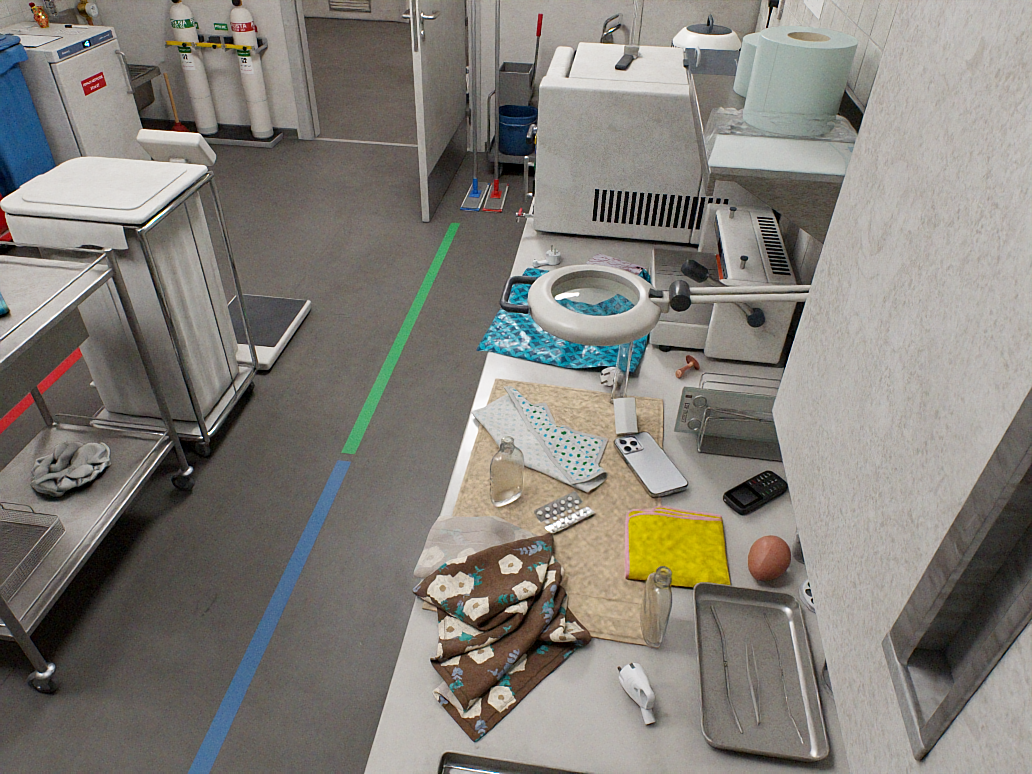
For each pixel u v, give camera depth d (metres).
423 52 3.616
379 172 4.677
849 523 0.333
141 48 4.903
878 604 0.293
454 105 4.441
